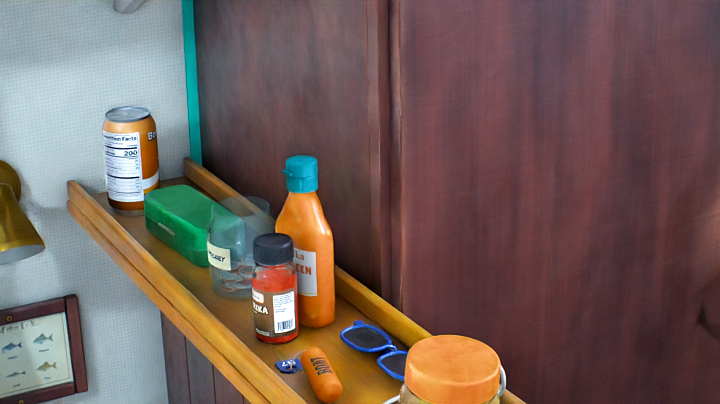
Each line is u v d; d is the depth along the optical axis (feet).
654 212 4.970
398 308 4.541
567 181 4.711
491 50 4.381
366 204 4.516
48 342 5.691
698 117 4.937
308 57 4.693
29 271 5.568
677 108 4.870
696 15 4.781
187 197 5.119
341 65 4.485
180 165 5.770
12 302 5.571
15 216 5.086
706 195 5.083
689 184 5.018
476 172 4.501
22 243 5.028
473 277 4.633
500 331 4.770
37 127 5.396
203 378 5.588
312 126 4.769
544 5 4.431
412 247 4.466
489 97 4.434
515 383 4.884
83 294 5.726
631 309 5.066
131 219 5.316
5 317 5.525
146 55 5.538
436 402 3.308
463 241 4.563
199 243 4.819
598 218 4.837
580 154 4.703
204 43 5.526
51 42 5.316
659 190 4.948
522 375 4.889
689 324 5.258
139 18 5.472
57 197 5.532
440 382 3.285
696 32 4.805
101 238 5.169
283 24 4.822
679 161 4.955
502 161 4.541
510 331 4.793
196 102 5.717
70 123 5.463
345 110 4.521
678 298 5.179
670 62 4.785
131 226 5.248
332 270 4.354
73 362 5.749
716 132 5.009
